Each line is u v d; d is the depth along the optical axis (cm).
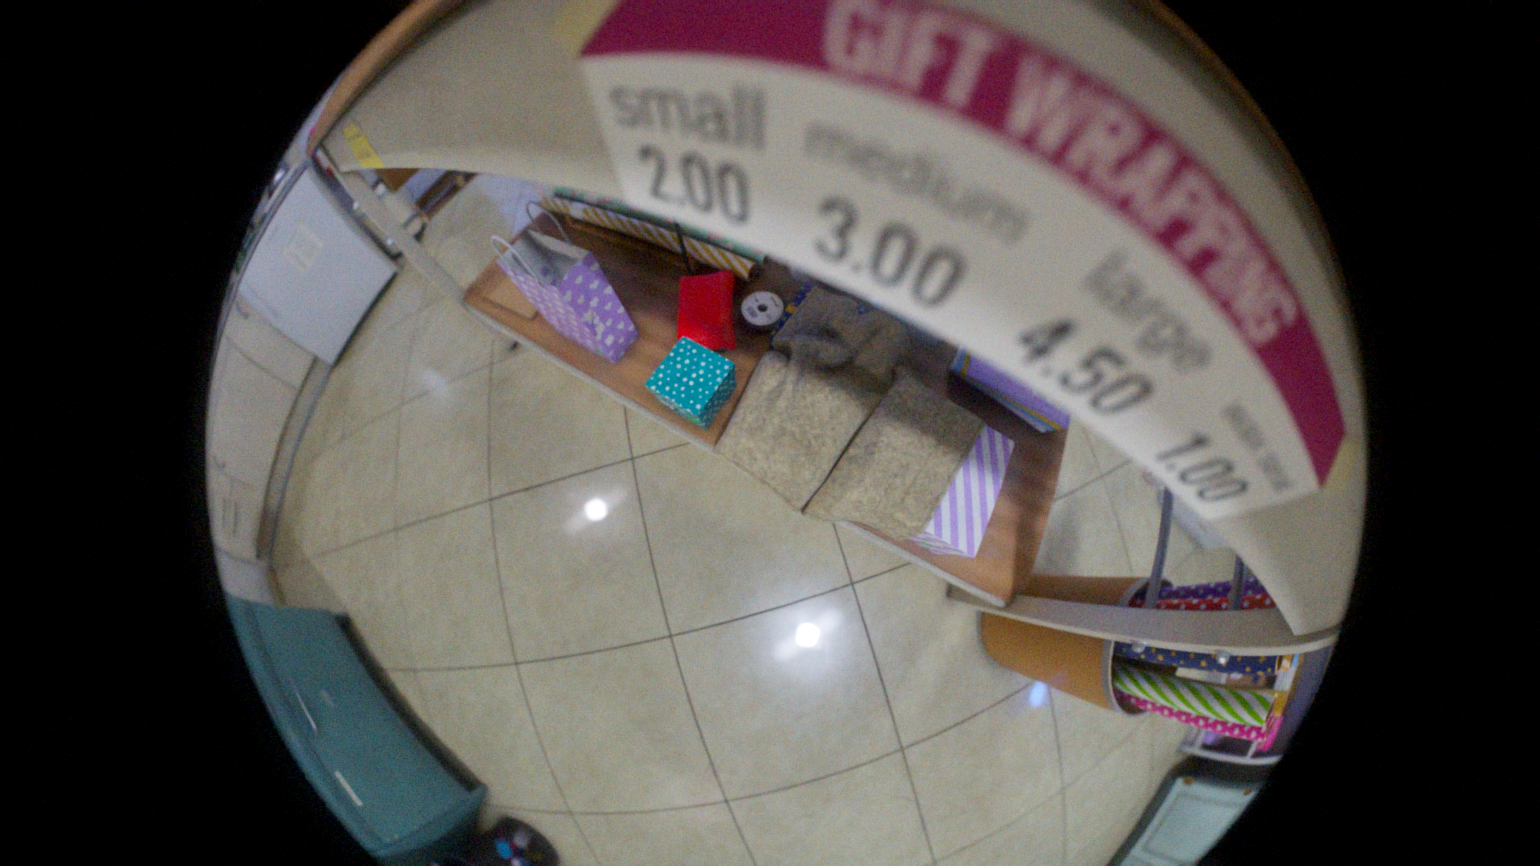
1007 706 71.4
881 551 82.3
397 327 95.8
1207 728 19.3
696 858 56.6
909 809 63.1
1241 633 14.7
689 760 65.8
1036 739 68.2
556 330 65.5
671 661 72.8
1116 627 31.9
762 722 69.7
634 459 86.0
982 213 7.1
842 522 60.1
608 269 71.8
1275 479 5.7
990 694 72.5
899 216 8.4
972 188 6.7
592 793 60.5
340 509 73.9
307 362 71.9
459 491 80.5
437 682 63.9
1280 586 7.7
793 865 57.3
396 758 38.0
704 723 68.9
